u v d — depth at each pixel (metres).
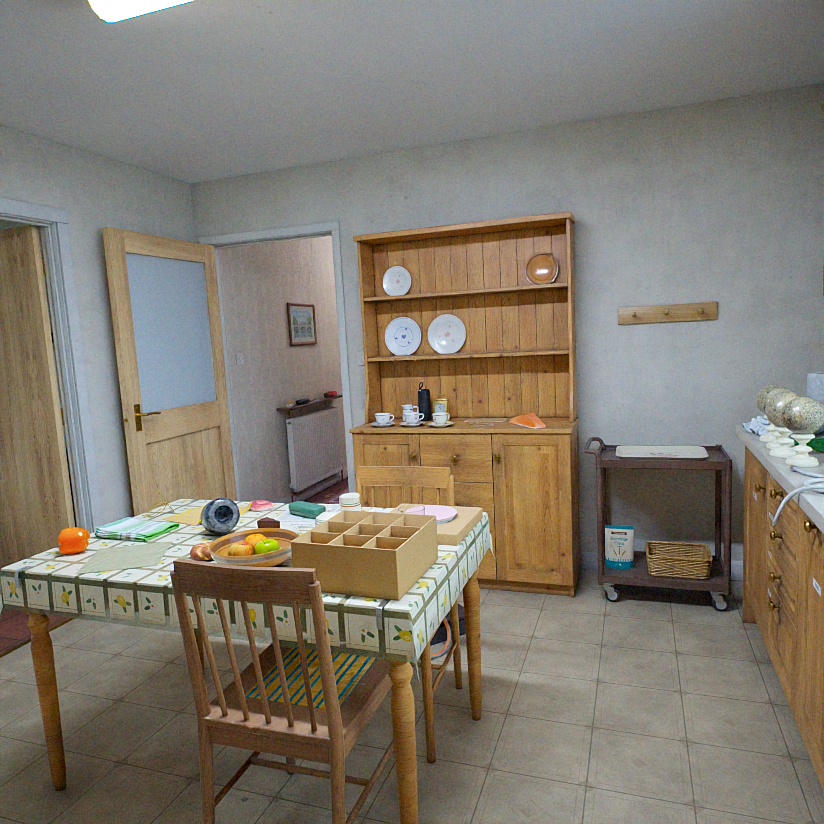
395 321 3.765
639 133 3.244
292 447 5.239
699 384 3.313
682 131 3.179
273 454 5.097
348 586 1.572
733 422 3.284
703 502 3.386
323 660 1.434
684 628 2.869
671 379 3.354
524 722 2.248
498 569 3.349
